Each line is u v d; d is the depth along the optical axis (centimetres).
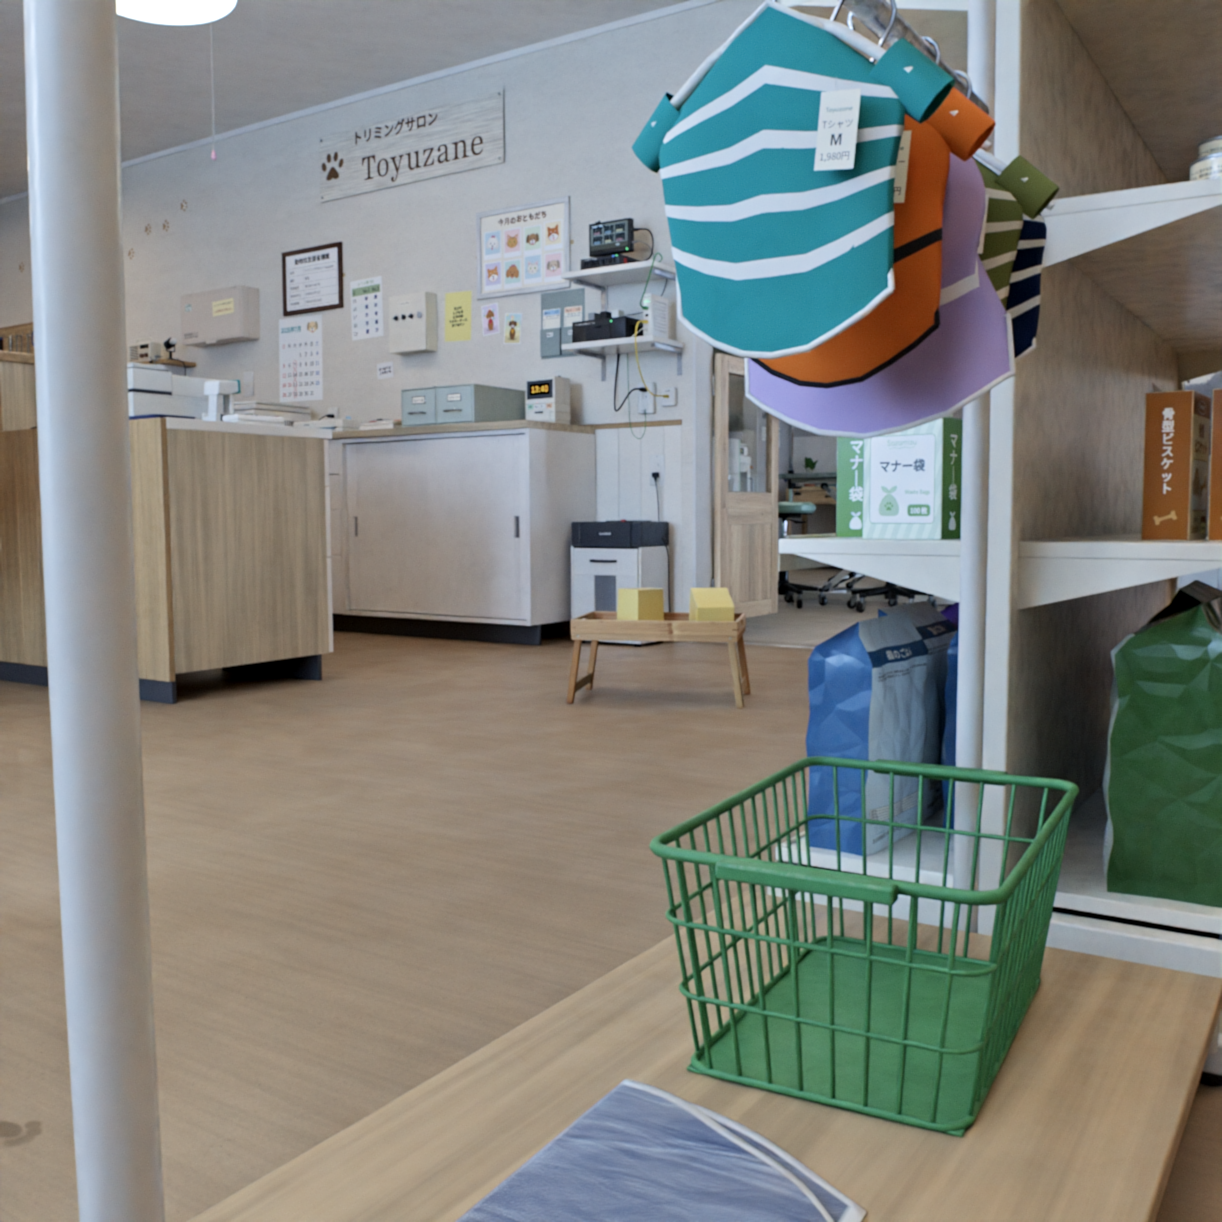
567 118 469.2
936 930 111.6
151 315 624.3
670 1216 65.2
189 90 521.9
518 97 481.7
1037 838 82.0
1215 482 114.5
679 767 230.8
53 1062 106.1
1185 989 96.9
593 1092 80.6
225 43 470.0
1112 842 116.0
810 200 68.9
